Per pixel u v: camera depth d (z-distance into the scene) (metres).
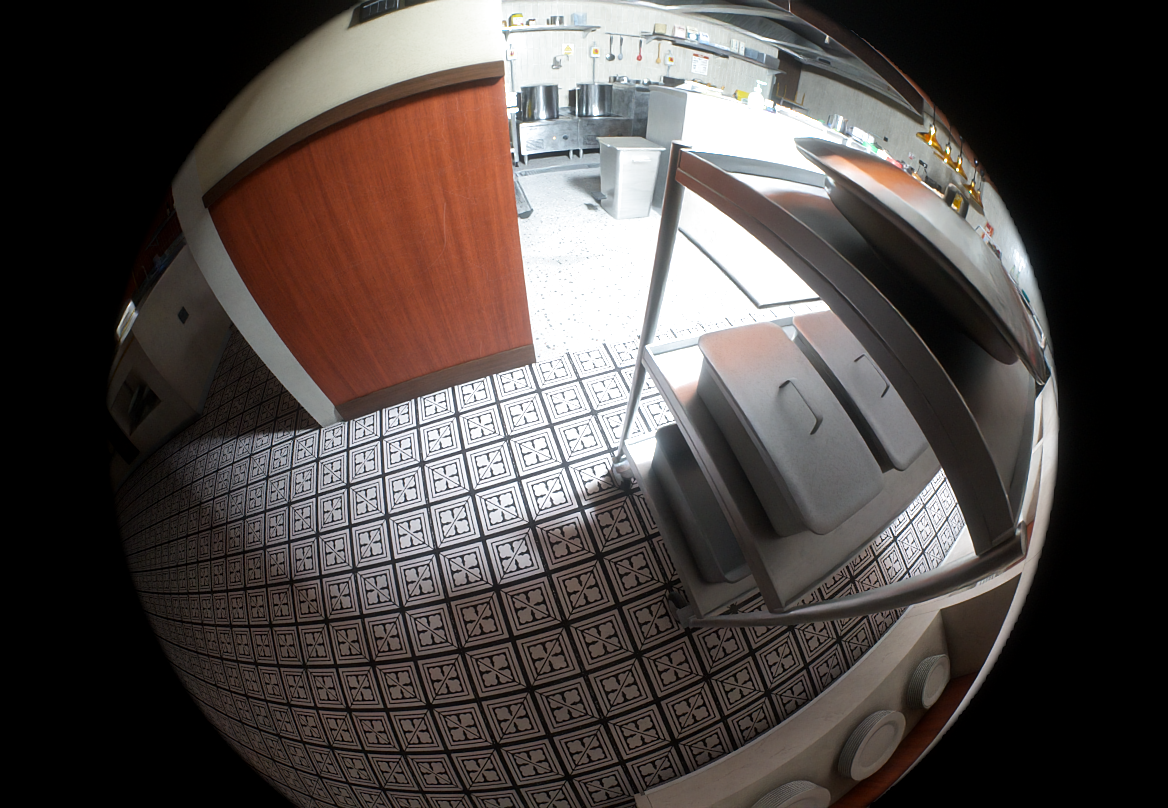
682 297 1.534
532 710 0.703
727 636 0.804
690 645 0.798
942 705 0.266
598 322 1.426
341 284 0.753
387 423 1.162
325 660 0.705
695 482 0.819
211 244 0.418
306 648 0.712
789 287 1.419
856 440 0.389
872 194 0.142
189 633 0.548
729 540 0.741
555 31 1.851
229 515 0.912
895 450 0.380
